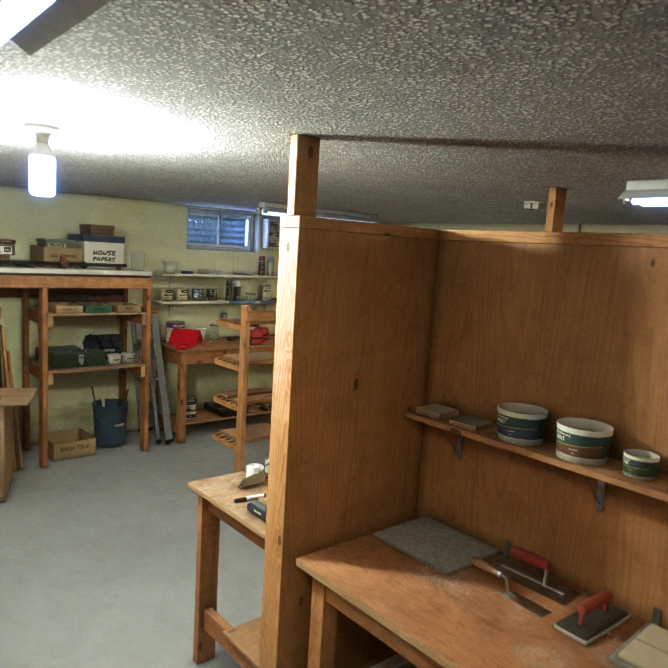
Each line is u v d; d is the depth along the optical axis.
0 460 4.205
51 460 5.097
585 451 1.795
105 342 5.473
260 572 3.545
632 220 4.603
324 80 1.311
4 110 1.850
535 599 1.908
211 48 1.142
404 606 1.827
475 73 1.197
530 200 3.580
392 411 2.333
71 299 5.229
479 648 1.651
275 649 2.137
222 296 6.434
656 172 2.274
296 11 0.939
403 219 6.282
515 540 2.162
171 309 6.086
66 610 3.076
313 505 2.145
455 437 2.343
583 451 1.797
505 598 1.904
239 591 3.338
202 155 2.550
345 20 0.963
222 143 2.215
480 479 2.264
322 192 3.869
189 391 6.342
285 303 2.016
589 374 1.936
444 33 0.993
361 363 2.198
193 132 2.028
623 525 1.874
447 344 2.355
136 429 6.034
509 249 2.135
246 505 2.470
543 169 2.368
